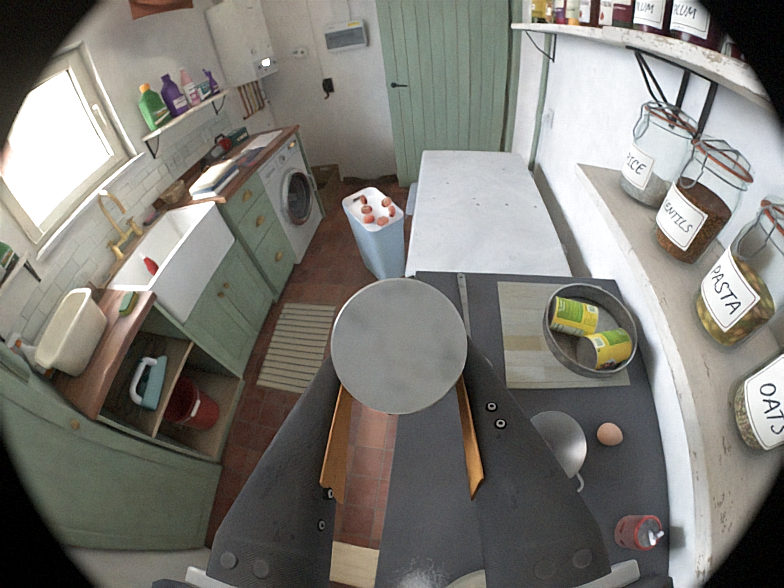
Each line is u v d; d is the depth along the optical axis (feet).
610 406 1.524
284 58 6.203
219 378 4.817
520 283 2.250
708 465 0.420
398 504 1.369
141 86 2.924
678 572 0.640
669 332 0.716
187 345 3.622
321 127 8.069
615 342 1.547
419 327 0.264
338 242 7.489
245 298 5.097
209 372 4.914
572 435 1.349
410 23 4.885
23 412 1.006
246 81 5.409
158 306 3.011
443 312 0.265
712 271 0.630
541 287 2.200
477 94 6.133
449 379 0.255
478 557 1.118
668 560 0.762
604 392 1.593
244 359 5.021
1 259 1.263
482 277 2.344
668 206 0.826
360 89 6.991
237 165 4.832
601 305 2.009
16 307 1.643
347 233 7.684
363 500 3.700
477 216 3.181
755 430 0.345
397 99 6.582
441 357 0.258
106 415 2.282
